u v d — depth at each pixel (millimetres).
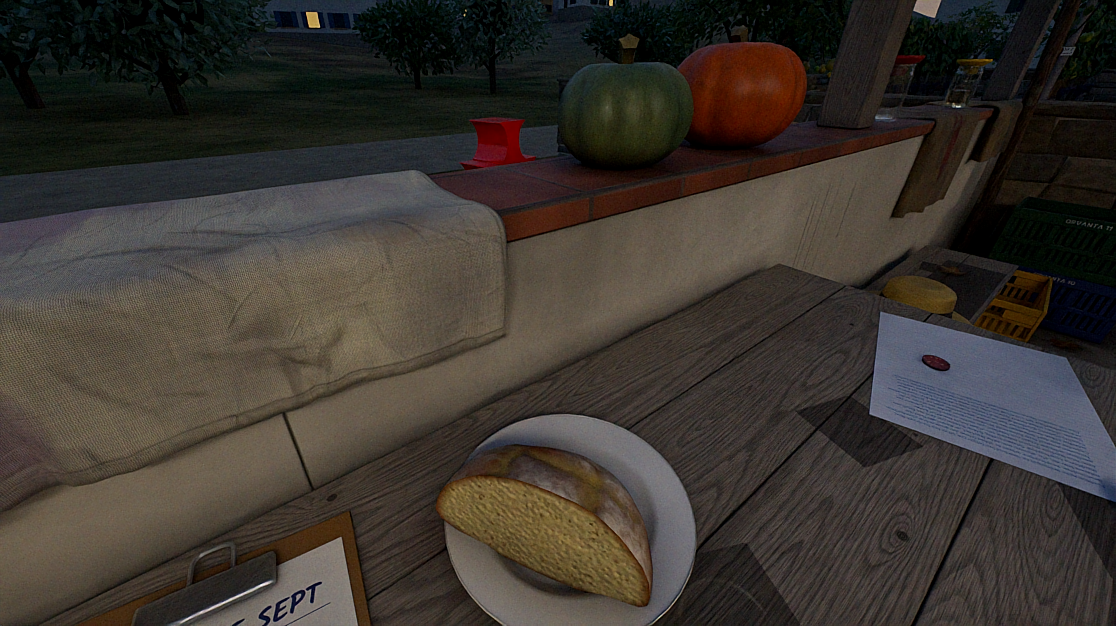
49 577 365
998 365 646
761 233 944
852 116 1157
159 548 412
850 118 1162
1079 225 1948
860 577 377
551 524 346
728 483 463
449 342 474
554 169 702
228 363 355
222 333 344
